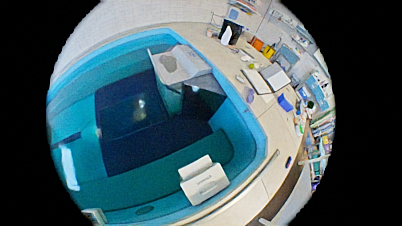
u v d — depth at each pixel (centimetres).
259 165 42.4
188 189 40.1
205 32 112.0
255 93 64.8
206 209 30.2
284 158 44.5
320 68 68.1
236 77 66.9
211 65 77.9
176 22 128.4
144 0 64.8
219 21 150.8
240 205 31.3
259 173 39.1
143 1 65.8
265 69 77.4
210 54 78.6
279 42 153.6
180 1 88.6
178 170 46.3
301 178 53.1
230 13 126.2
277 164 42.3
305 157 89.1
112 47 95.4
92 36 64.9
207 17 135.3
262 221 43.3
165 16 108.7
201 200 37.9
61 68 50.7
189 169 47.2
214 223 26.5
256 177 37.6
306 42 68.9
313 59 78.8
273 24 131.1
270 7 93.8
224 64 74.3
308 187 43.8
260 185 36.3
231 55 85.9
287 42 129.7
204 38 97.6
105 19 57.4
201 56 84.2
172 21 123.5
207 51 80.7
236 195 33.6
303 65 118.7
